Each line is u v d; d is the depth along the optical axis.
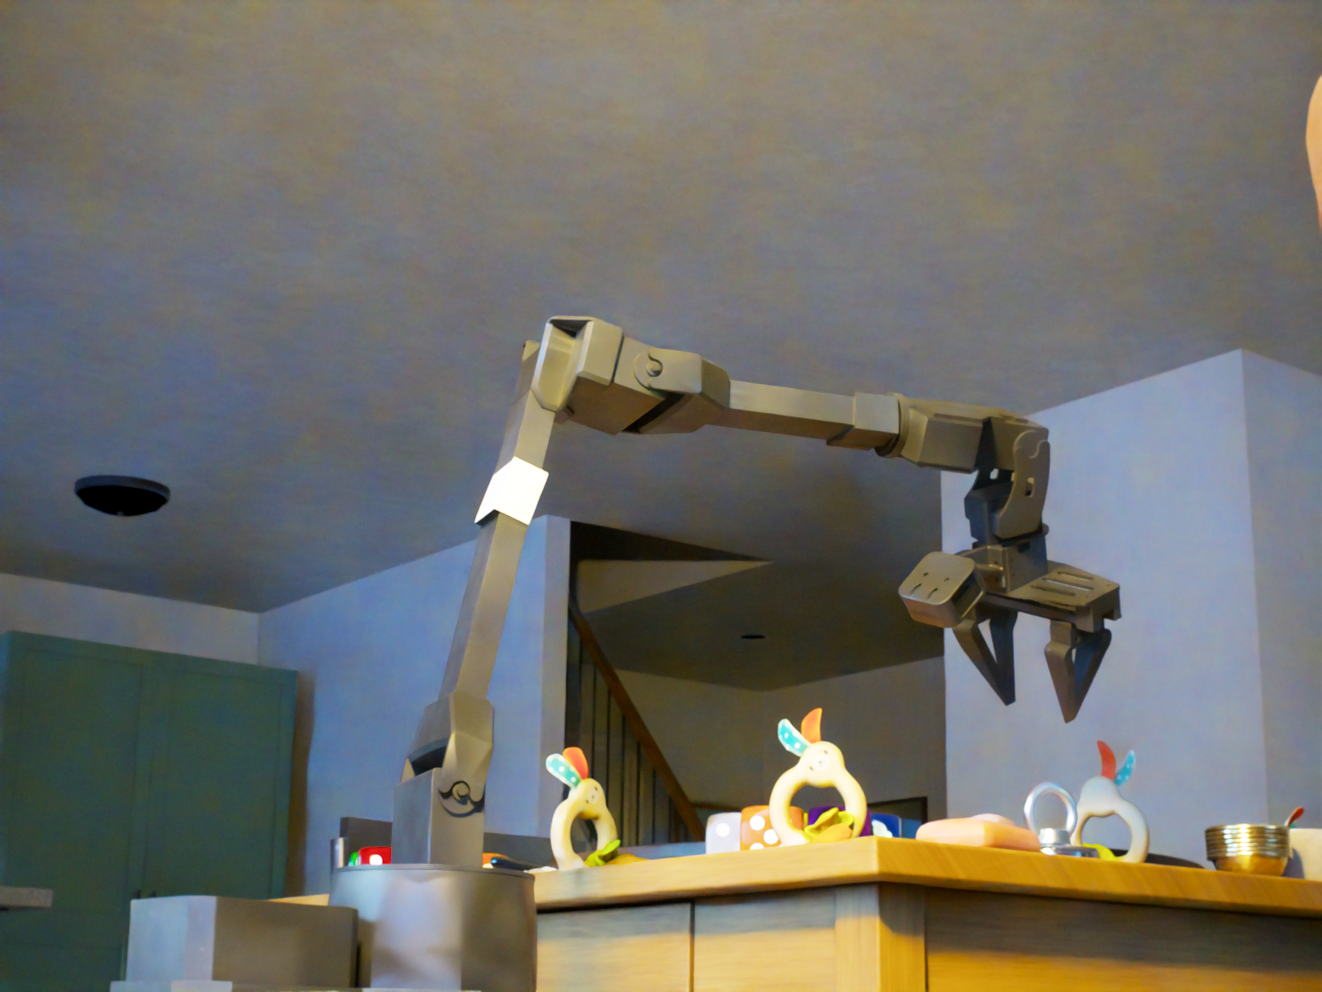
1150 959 1.544
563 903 1.641
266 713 8.240
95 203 4.652
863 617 8.783
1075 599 1.462
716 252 4.869
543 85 4.051
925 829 1.501
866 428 1.421
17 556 8.006
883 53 3.893
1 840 7.488
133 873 7.766
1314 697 5.332
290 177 4.498
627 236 4.786
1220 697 5.301
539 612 7.168
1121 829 5.489
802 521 7.256
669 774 8.090
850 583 8.170
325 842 8.133
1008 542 1.492
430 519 7.329
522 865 1.850
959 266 4.922
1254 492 5.348
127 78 4.050
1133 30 3.782
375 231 4.784
